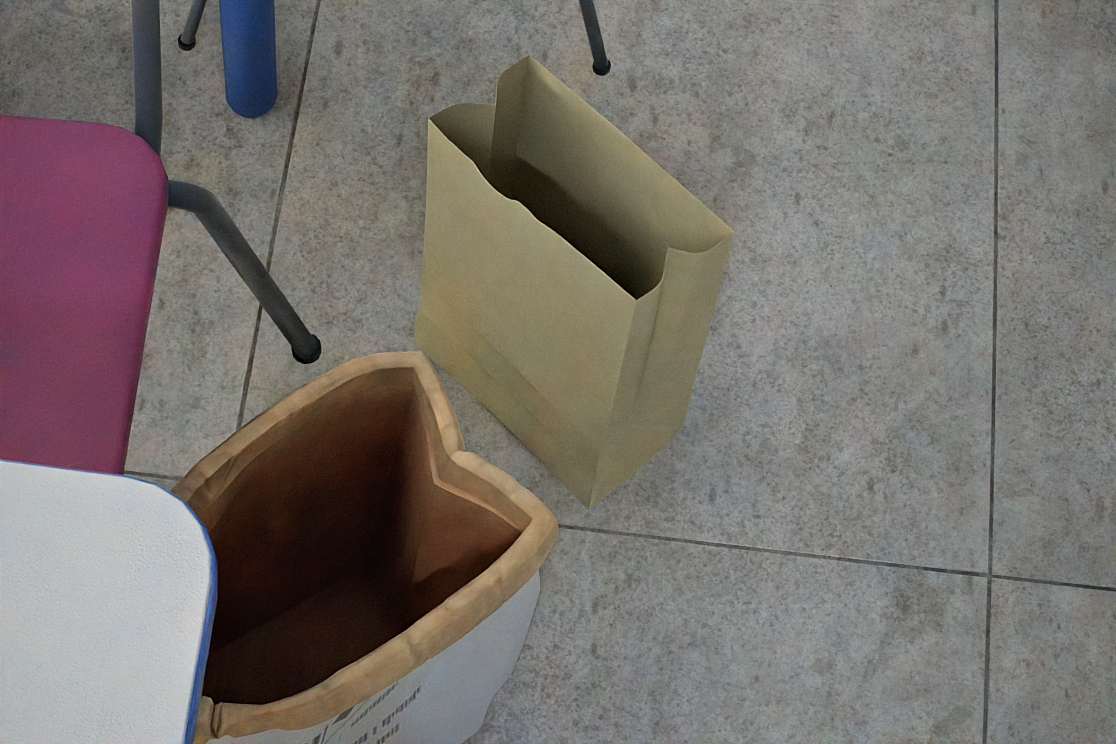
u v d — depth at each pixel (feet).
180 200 5.086
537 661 6.054
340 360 6.404
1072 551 6.312
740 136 6.836
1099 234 6.784
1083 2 7.171
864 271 6.661
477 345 6.143
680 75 6.918
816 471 6.363
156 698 3.374
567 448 6.143
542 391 6.016
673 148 6.799
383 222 6.612
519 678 6.029
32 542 3.468
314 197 6.632
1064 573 6.280
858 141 6.862
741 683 6.069
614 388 5.709
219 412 6.304
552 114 5.749
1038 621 6.210
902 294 6.636
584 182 5.873
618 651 6.084
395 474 5.690
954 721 6.063
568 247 5.430
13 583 3.436
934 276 6.672
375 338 6.443
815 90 6.932
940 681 6.112
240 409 6.317
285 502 5.591
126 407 4.658
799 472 6.357
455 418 5.228
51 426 4.622
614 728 5.987
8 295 4.747
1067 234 6.775
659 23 6.999
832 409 6.452
